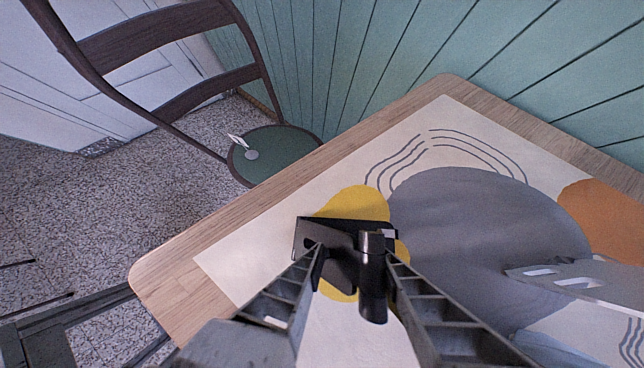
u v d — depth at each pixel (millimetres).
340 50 386
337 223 171
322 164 199
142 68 778
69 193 898
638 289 114
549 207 190
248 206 179
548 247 176
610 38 174
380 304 58
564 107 229
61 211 866
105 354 688
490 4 203
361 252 68
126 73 759
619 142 223
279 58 559
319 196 185
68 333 706
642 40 162
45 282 762
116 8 602
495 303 157
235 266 159
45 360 219
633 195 200
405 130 219
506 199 192
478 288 161
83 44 220
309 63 485
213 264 159
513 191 195
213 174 963
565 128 245
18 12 505
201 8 265
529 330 151
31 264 784
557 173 206
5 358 199
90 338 703
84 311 276
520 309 156
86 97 746
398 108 232
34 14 184
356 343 143
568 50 193
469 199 190
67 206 876
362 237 69
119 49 246
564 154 216
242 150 502
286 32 450
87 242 823
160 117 336
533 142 221
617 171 211
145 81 820
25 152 966
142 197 905
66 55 215
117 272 785
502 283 163
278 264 161
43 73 624
